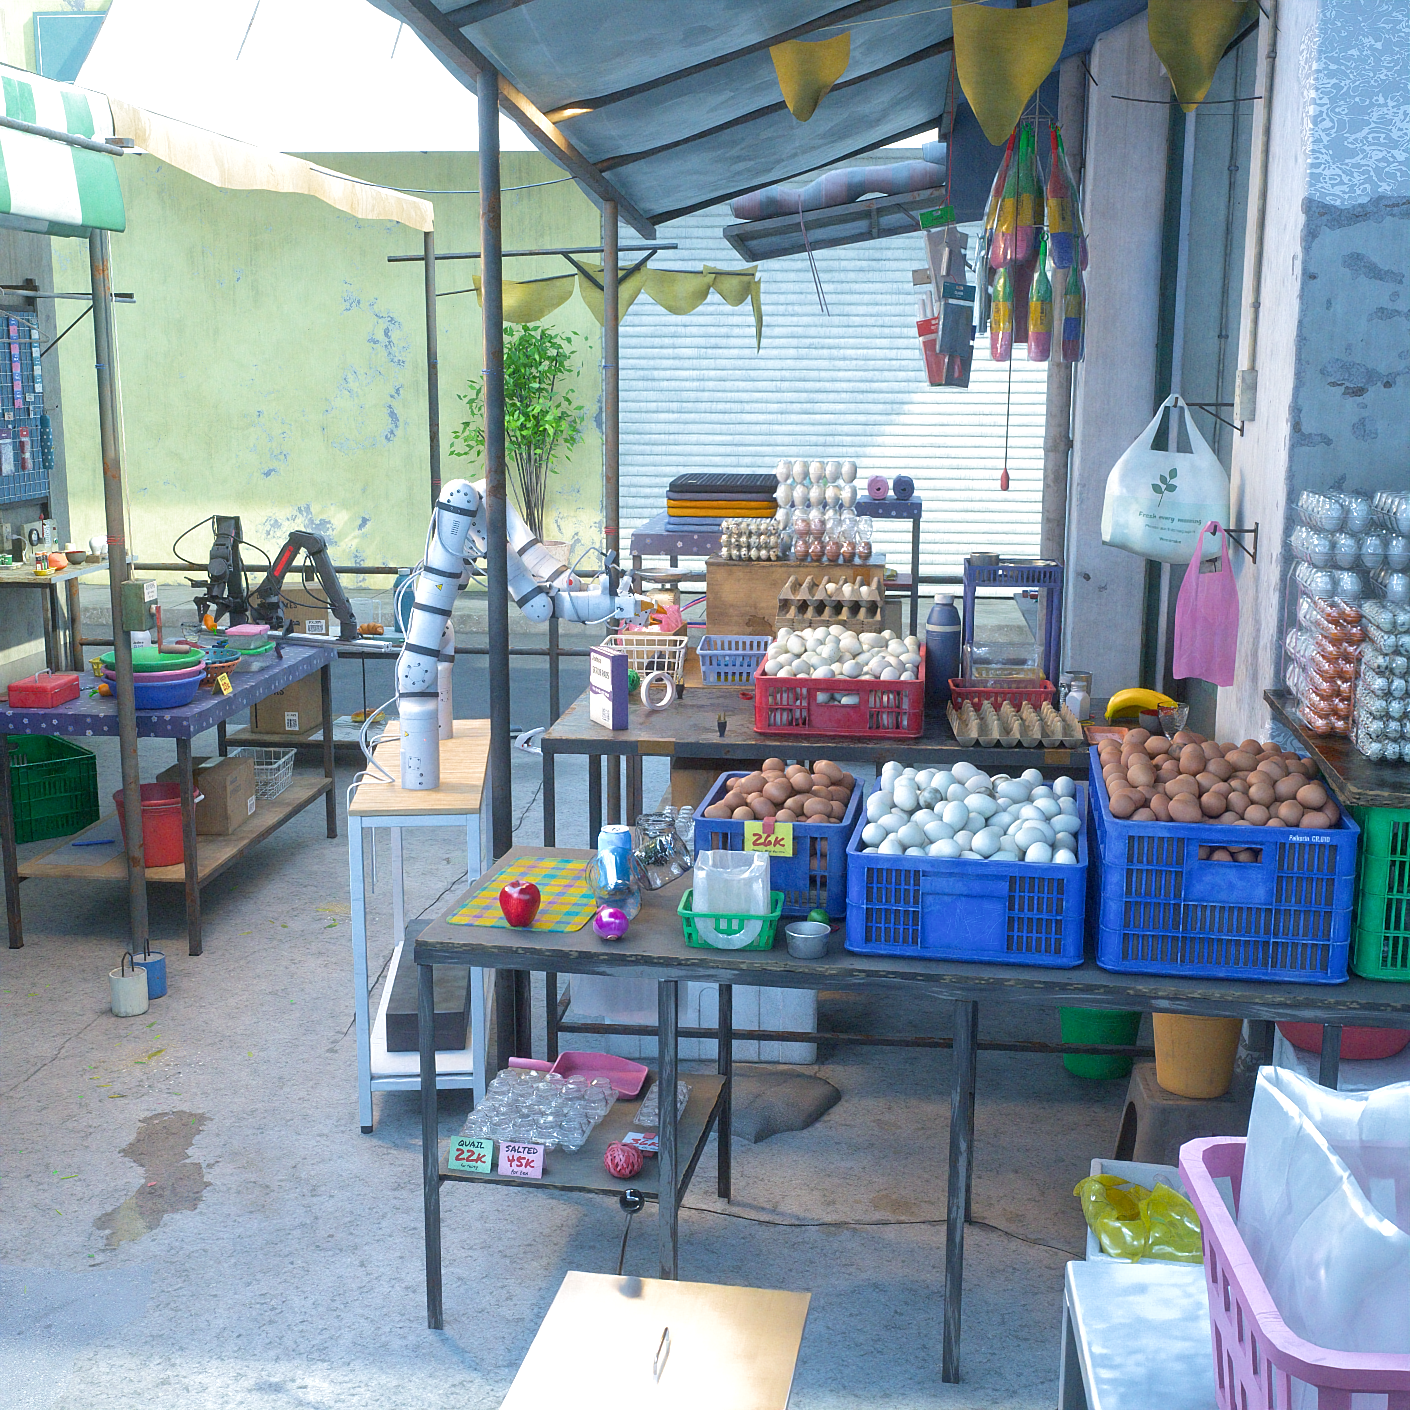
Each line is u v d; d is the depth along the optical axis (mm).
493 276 3951
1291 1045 3246
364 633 8082
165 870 5501
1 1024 4877
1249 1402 644
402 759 4230
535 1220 3788
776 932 3258
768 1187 3943
